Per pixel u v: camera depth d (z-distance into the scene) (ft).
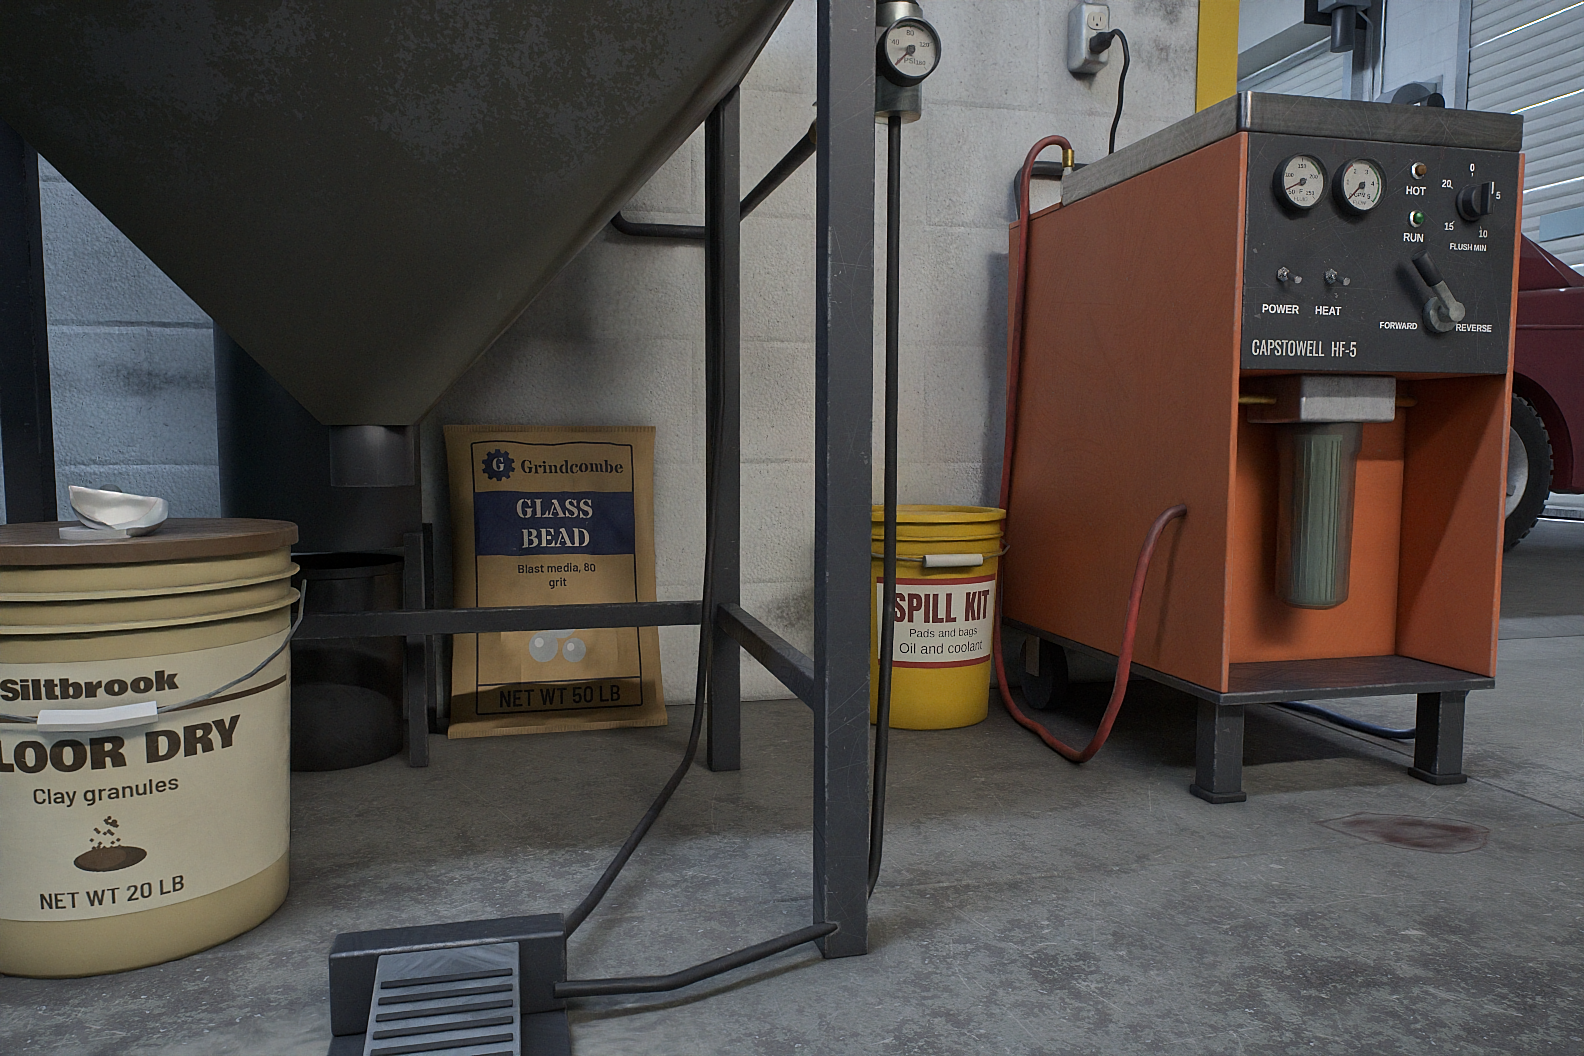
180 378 5.464
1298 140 4.258
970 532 5.566
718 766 4.946
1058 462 5.655
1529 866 3.868
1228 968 3.116
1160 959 3.170
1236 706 4.517
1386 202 4.372
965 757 5.179
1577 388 13.845
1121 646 4.610
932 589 5.547
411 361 3.465
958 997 2.951
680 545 6.116
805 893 3.625
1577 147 20.111
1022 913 3.475
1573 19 20.130
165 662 3.046
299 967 3.111
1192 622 4.561
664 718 5.746
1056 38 6.375
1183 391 4.592
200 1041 2.728
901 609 5.583
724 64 3.529
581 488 5.704
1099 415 5.252
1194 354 4.514
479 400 5.803
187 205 3.076
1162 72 6.547
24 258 4.150
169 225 3.096
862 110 2.979
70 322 5.335
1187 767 5.029
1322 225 4.314
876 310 6.262
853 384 3.038
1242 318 4.268
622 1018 2.841
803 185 6.105
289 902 3.546
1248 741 5.465
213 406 5.509
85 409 5.379
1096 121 6.477
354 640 4.936
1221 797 4.517
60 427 5.360
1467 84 22.345
